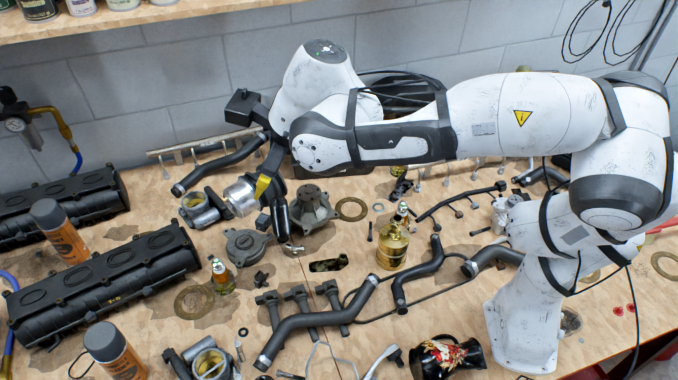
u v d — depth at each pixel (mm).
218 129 1487
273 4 986
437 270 1199
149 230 1272
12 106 1132
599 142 553
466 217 1329
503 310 1049
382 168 1466
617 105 541
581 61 1874
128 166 1465
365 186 1408
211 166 1386
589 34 1777
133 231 1268
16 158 1309
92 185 1231
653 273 1205
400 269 1199
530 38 1684
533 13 1604
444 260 1222
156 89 1313
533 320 993
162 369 1003
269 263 1204
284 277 1175
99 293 1034
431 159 594
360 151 626
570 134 522
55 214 1057
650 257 1242
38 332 983
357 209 1342
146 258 1067
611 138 545
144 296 1128
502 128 554
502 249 1178
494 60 1699
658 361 1884
